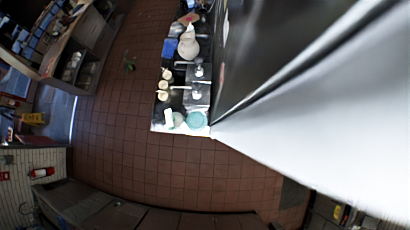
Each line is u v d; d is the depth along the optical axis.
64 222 0.490
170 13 1.980
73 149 1.484
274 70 0.072
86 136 1.534
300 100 0.051
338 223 0.639
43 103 1.623
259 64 0.096
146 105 1.638
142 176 1.459
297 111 0.053
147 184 1.441
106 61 1.780
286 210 1.360
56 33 0.827
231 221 1.138
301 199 1.380
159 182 1.452
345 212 0.627
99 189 1.383
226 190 1.443
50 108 1.605
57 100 1.640
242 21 0.142
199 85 0.458
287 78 0.069
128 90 1.681
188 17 0.845
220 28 0.430
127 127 1.581
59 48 0.833
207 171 1.490
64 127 1.544
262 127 0.092
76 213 0.667
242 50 0.146
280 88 0.078
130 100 1.649
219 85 0.374
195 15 0.847
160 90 0.728
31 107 1.549
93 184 1.392
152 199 1.401
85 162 1.453
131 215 1.034
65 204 0.687
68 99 1.645
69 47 1.132
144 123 1.592
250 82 0.117
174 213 1.243
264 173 1.484
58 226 0.448
